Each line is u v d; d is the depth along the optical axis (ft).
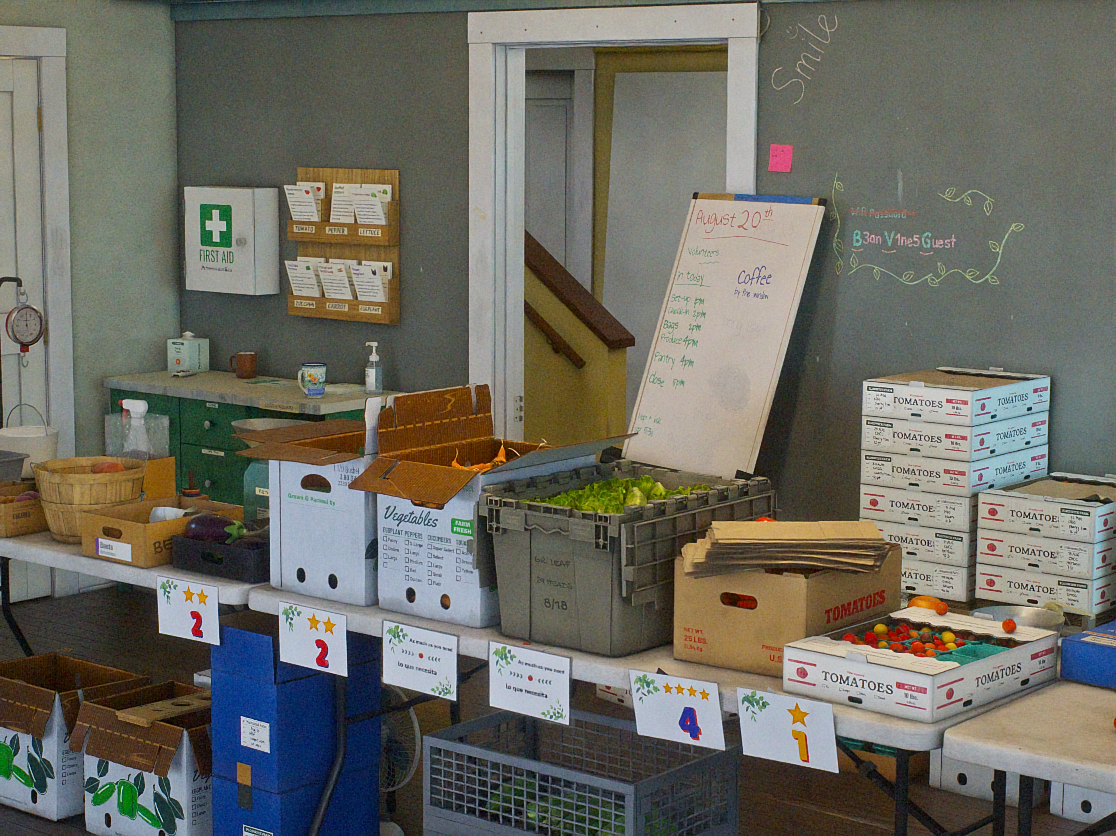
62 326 27.102
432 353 25.843
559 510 14.750
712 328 22.425
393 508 15.910
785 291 21.745
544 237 33.747
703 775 15.810
